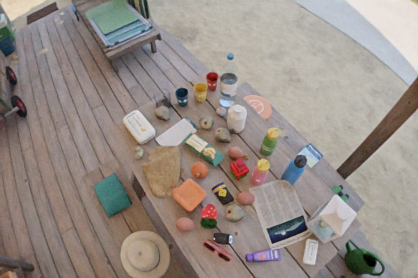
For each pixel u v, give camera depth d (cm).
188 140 120.0
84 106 236.3
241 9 324.6
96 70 264.0
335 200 88.5
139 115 127.2
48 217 176.4
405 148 203.5
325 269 153.9
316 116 224.7
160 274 117.0
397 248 156.6
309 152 150.7
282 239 98.5
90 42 294.1
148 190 111.6
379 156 200.5
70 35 307.0
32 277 150.2
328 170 146.8
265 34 292.0
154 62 266.9
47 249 162.7
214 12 320.3
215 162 115.1
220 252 93.4
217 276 91.5
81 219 176.5
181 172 115.7
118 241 126.8
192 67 260.6
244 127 128.8
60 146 211.9
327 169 147.1
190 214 105.5
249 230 101.2
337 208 83.2
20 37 318.5
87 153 207.7
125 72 259.9
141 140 120.5
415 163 194.7
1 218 173.6
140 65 264.9
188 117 132.8
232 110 118.1
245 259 94.8
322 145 208.1
